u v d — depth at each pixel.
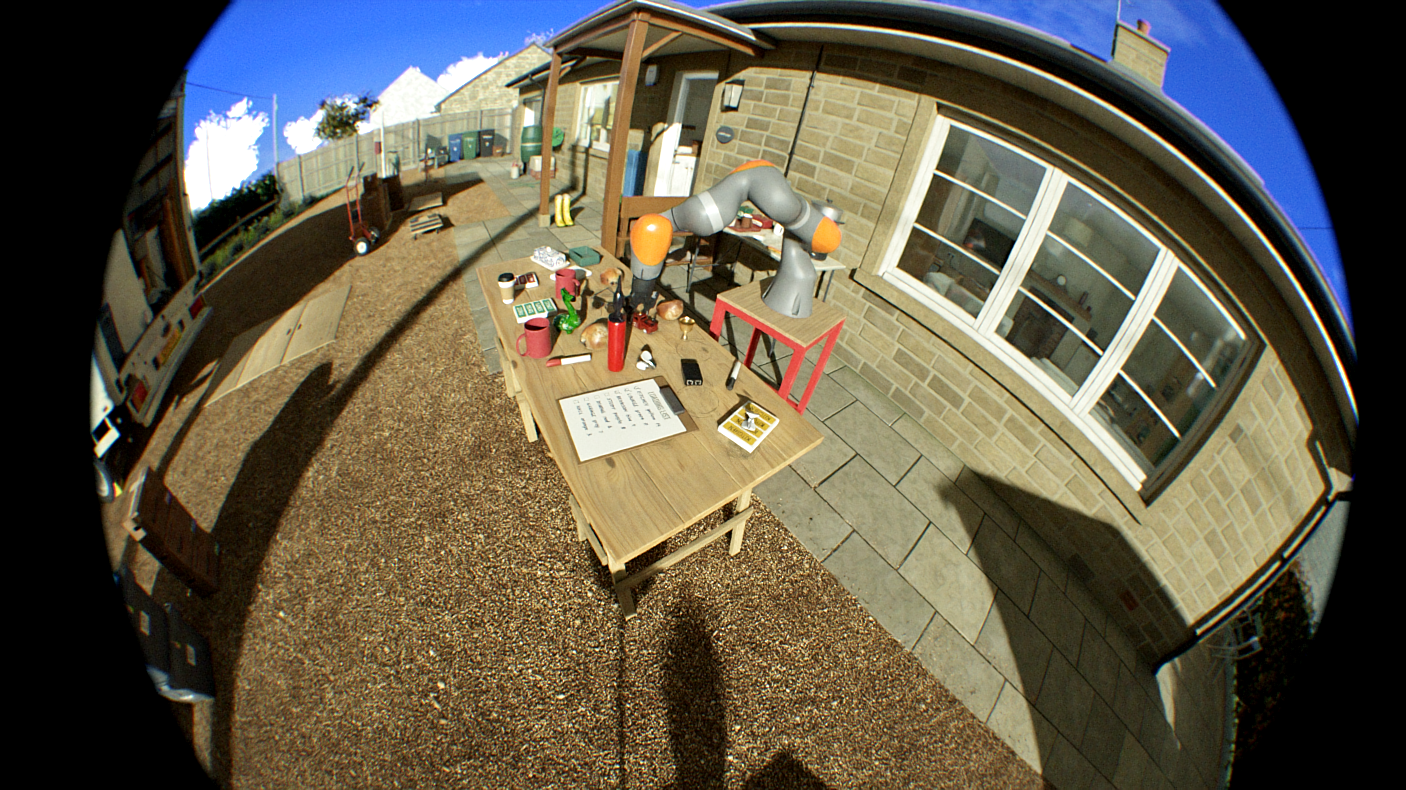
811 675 1.143
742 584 1.402
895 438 2.304
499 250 3.254
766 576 1.444
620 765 0.779
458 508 1.306
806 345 1.386
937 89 1.476
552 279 1.379
